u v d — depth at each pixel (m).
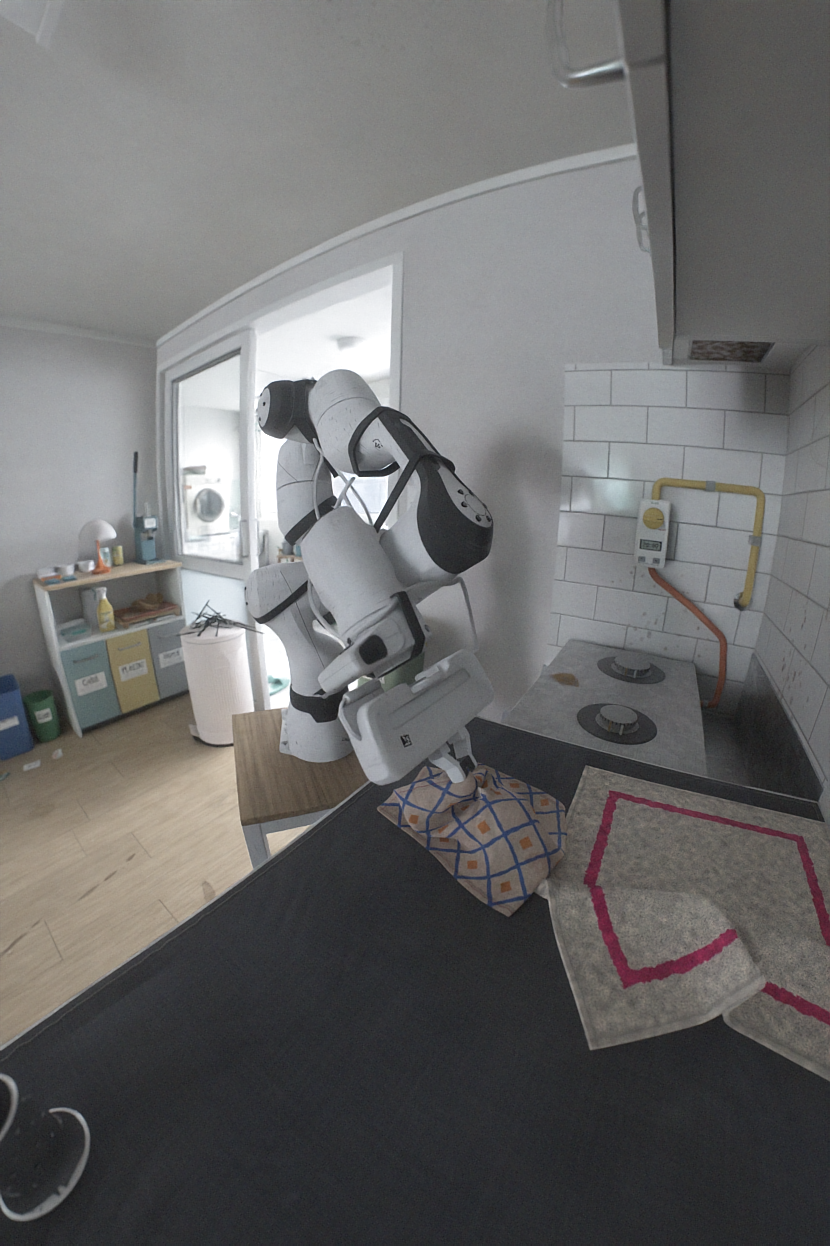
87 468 2.001
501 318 1.085
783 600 0.732
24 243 0.955
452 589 1.391
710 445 0.870
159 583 2.480
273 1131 0.151
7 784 1.417
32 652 1.886
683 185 0.169
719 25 0.079
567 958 0.269
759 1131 0.129
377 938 0.297
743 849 0.352
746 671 0.927
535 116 0.692
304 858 0.380
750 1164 0.116
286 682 2.677
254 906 0.317
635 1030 0.203
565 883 0.332
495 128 0.747
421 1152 0.146
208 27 0.443
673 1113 0.150
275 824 0.646
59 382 1.739
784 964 0.218
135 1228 0.096
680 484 0.897
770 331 0.321
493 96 0.644
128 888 1.082
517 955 0.279
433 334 1.213
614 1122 0.152
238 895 0.326
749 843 0.358
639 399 0.939
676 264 0.255
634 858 0.366
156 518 2.248
